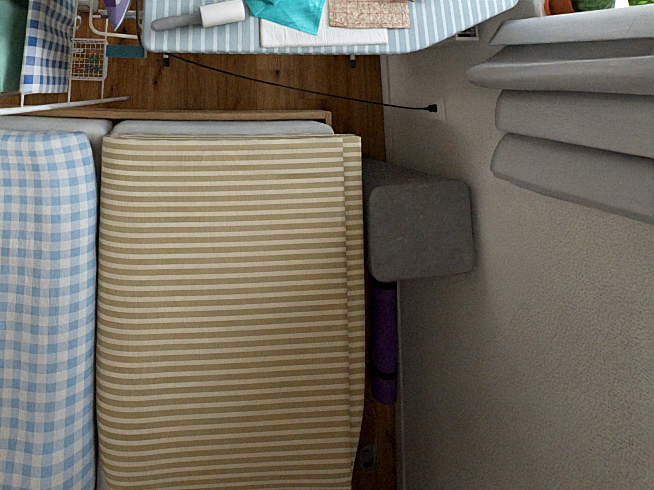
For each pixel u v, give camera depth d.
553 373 0.796
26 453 0.788
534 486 0.801
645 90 0.558
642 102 0.594
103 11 0.872
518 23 0.922
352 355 0.940
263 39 0.861
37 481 0.765
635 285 0.654
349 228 1.026
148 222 0.978
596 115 0.664
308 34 0.872
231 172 1.026
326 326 0.939
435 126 1.344
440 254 1.048
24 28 1.018
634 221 0.669
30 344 0.854
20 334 0.863
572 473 0.720
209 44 0.851
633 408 0.628
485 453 0.957
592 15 0.723
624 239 0.683
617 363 0.666
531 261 0.893
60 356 0.857
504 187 1.005
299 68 1.734
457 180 1.108
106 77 1.657
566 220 0.812
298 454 0.856
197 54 1.714
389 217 1.066
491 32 1.095
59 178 0.963
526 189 0.871
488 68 0.869
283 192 1.023
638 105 0.598
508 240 0.972
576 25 0.741
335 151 1.056
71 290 0.904
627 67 0.559
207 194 1.008
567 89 0.708
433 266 1.039
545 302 0.840
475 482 0.977
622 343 0.663
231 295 0.948
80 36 1.691
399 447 1.342
